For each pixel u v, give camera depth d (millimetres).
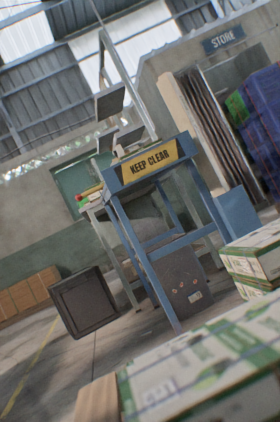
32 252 8578
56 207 8653
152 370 789
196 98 6317
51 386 2583
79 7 8490
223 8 8811
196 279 2620
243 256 1487
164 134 7353
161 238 3303
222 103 8505
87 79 8975
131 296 3452
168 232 3308
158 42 9095
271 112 4267
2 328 7414
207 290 2626
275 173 4724
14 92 8845
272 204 6368
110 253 3467
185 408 591
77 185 8799
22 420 2235
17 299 7494
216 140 6340
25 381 3015
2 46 8523
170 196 8763
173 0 9156
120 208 2172
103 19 9068
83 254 8618
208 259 4317
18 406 2512
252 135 4825
